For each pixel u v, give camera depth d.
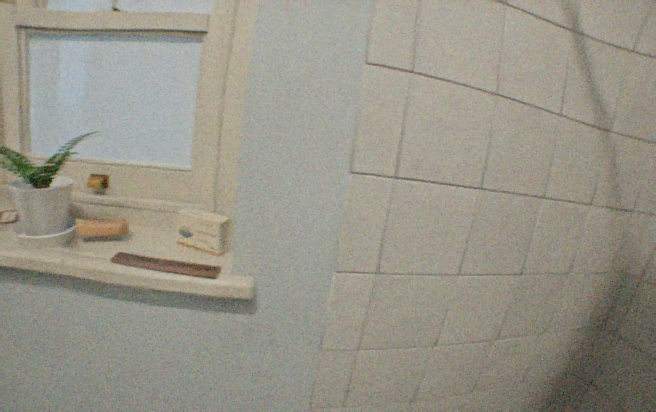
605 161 0.522
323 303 0.520
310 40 0.416
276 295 0.505
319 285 0.510
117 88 0.569
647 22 0.458
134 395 0.529
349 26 0.417
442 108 0.454
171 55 0.569
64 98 0.555
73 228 0.482
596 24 0.448
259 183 0.458
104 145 0.593
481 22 0.427
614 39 0.459
